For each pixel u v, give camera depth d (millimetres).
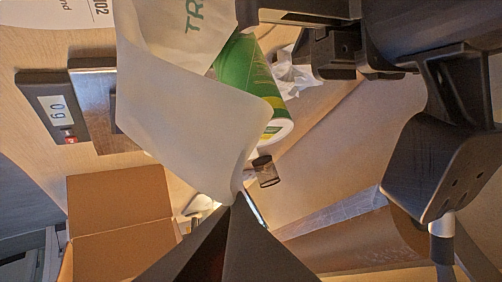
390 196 124
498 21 87
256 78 279
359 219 430
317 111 724
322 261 525
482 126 102
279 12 108
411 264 584
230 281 52
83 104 352
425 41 105
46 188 619
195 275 68
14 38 281
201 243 74
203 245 75
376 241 397
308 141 864
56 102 349
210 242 79
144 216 622
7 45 286
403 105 567
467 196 122
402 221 373
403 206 118
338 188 769
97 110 373
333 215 431
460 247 338
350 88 659
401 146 115
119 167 646
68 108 368
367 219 413
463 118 107
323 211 452
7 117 377
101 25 295
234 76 285
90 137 452
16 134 415
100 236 561
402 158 115
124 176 649
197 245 74
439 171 100
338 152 753
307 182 894
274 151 922
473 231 471
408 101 555
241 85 278
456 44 98
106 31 307
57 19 271
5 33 276
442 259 122
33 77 313
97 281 505
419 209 109
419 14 98
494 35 91
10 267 4299
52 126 390
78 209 572
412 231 371
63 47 305
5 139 419
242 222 79
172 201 1085
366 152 668
